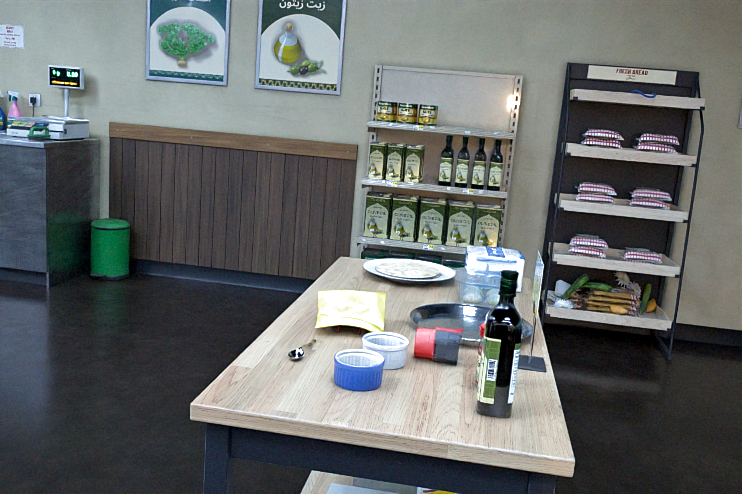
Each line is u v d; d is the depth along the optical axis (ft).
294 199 15.501
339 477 6.838
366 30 14.654
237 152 15.513
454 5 14.297
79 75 15.448
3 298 13.738
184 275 16.239
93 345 11.698
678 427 10.394
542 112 14.394
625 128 14.158
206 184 15.756
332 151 15.151
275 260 15.814
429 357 4.662
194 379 10.671
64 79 15.518
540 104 14.373
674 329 13.360
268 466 8.355
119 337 12.162
